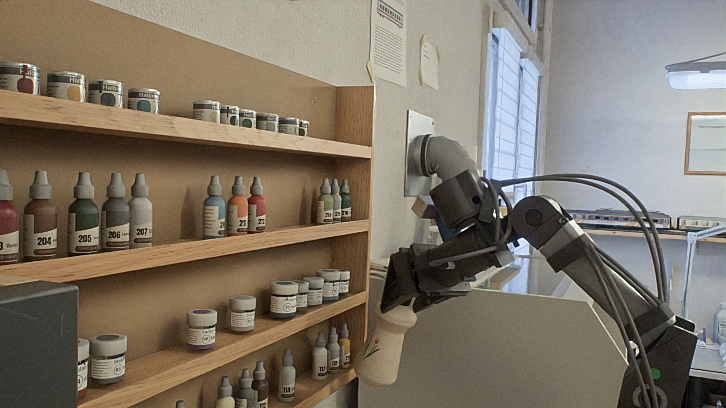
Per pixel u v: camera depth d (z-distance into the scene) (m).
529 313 1.025
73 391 0.174
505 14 2.189
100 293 0.621
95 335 0.618
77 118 0.495
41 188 0.507
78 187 0.536
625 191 0.784
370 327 1.143
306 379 1.005
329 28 1.068
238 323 0.784
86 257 0.512
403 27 1.402
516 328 1.034
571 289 1.094
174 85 0.704
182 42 0.712
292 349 0.996
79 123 0.498
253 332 0.802
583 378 0.994
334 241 1.104
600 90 3.398
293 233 0.831
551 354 1.013
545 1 3.272
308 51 1.004
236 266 0.838
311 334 1.055
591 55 3.410
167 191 0.703
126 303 0.654
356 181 1.082
